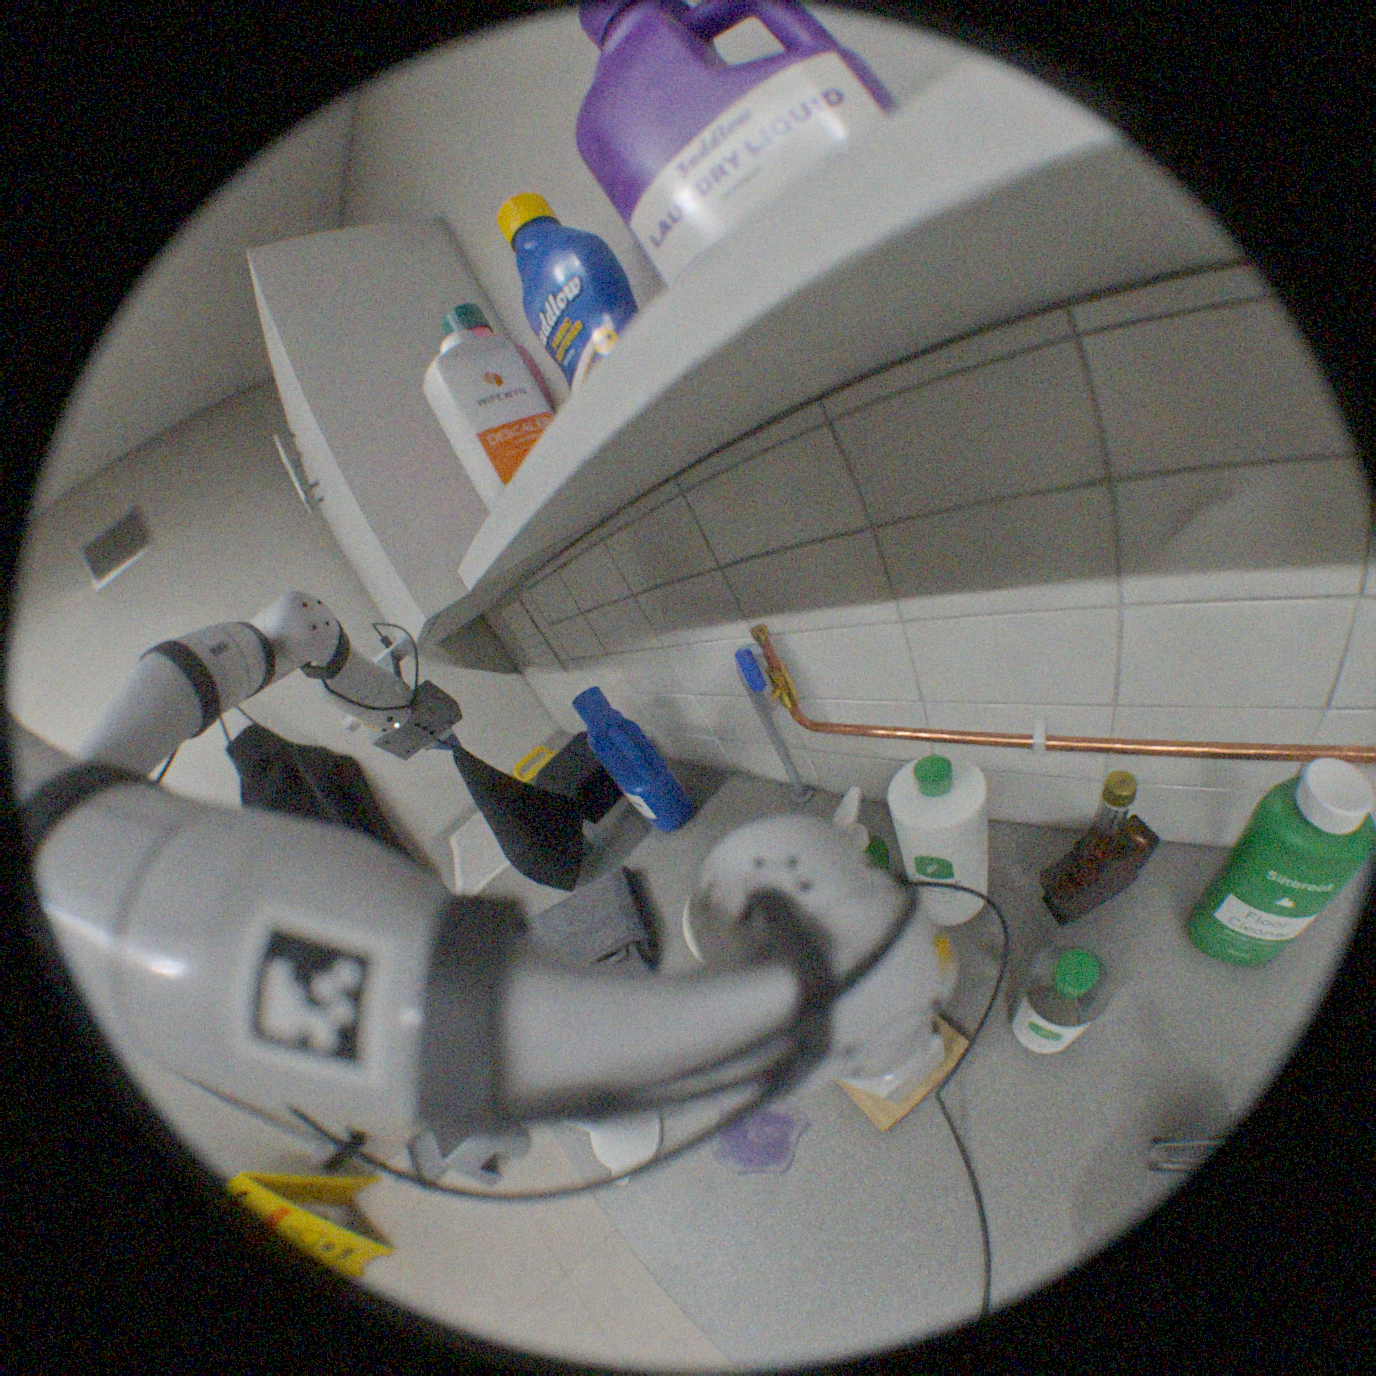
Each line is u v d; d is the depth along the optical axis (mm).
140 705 117
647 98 82
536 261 207
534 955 84
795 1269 128
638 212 137
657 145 102
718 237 130
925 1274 93
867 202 54
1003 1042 228
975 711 376
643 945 490
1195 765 222
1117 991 200
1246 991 116
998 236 60
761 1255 146
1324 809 76
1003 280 97
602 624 771
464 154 234
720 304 94
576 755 955
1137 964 204
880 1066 156
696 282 92
